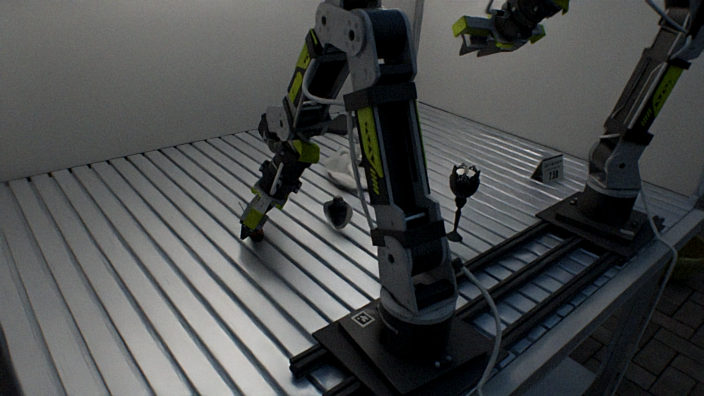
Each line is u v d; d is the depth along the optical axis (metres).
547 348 0.684
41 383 0.578
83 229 0.902
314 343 0.678
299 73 0.670
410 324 0.564
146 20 1.084
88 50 1.031
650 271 0.908
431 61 1.642
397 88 0.555
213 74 1.241
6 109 0.976
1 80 0.951
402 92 0.559
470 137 1.433
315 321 0.703
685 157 1.137
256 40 1.281
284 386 0.597
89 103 1.075
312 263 0.829
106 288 0.740
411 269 0.557
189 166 1.145
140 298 0.724
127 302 0.715
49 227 0.880
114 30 1.049
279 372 0.616
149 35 1.101
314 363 0.622
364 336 0.624
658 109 0.826
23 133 1.013
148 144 1.203
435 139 1.401
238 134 1.348
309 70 0.606
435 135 1.431
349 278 0.798
